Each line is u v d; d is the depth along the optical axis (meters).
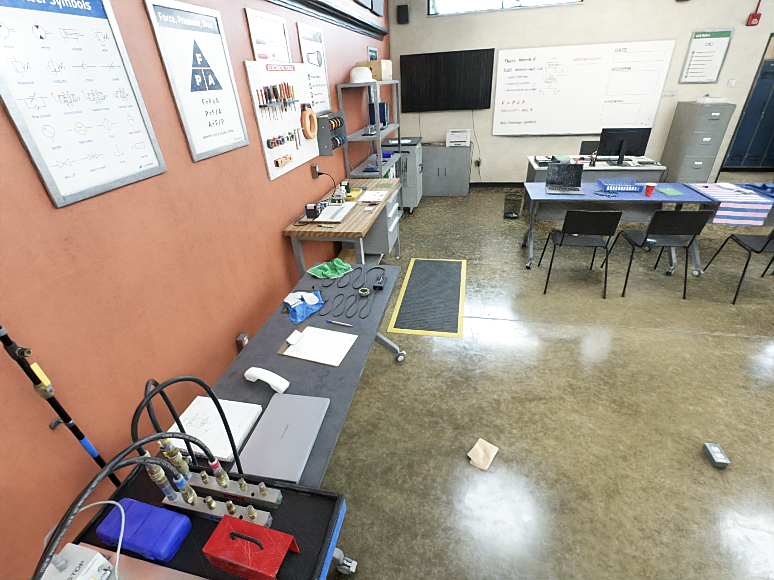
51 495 1.174
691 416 2.058
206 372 1.913
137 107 1.407
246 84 2.101
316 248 3.264
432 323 2.988
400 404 2.284
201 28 1.710
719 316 2.843
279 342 1.702
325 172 3.365
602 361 2.497
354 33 3.926
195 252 1.785
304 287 2.148
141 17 1.398
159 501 0.892
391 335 2.902
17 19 0.998
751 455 1.823
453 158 5.768
